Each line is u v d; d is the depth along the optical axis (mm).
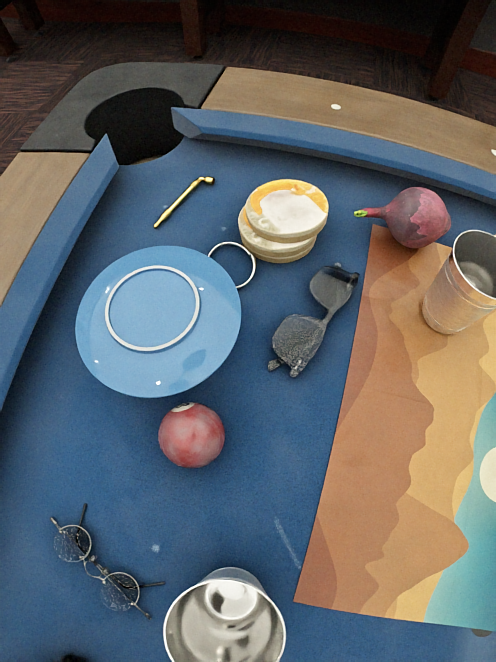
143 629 282
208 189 461
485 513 320
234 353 380
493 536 312
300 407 361
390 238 436
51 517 308
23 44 2065
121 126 541
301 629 285
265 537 317
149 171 474
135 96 502
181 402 361
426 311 381
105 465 337
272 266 418
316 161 484
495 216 461
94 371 306
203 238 431
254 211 394
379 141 448
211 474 337
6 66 1951
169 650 194
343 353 382
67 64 1920
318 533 317
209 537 316
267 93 482
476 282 364
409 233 386
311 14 1934
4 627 274
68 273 413
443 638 278
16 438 342
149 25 2117
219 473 337
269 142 449
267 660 201
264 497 330
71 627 278
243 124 452
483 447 345
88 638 275
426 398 364
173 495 329
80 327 319
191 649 217
